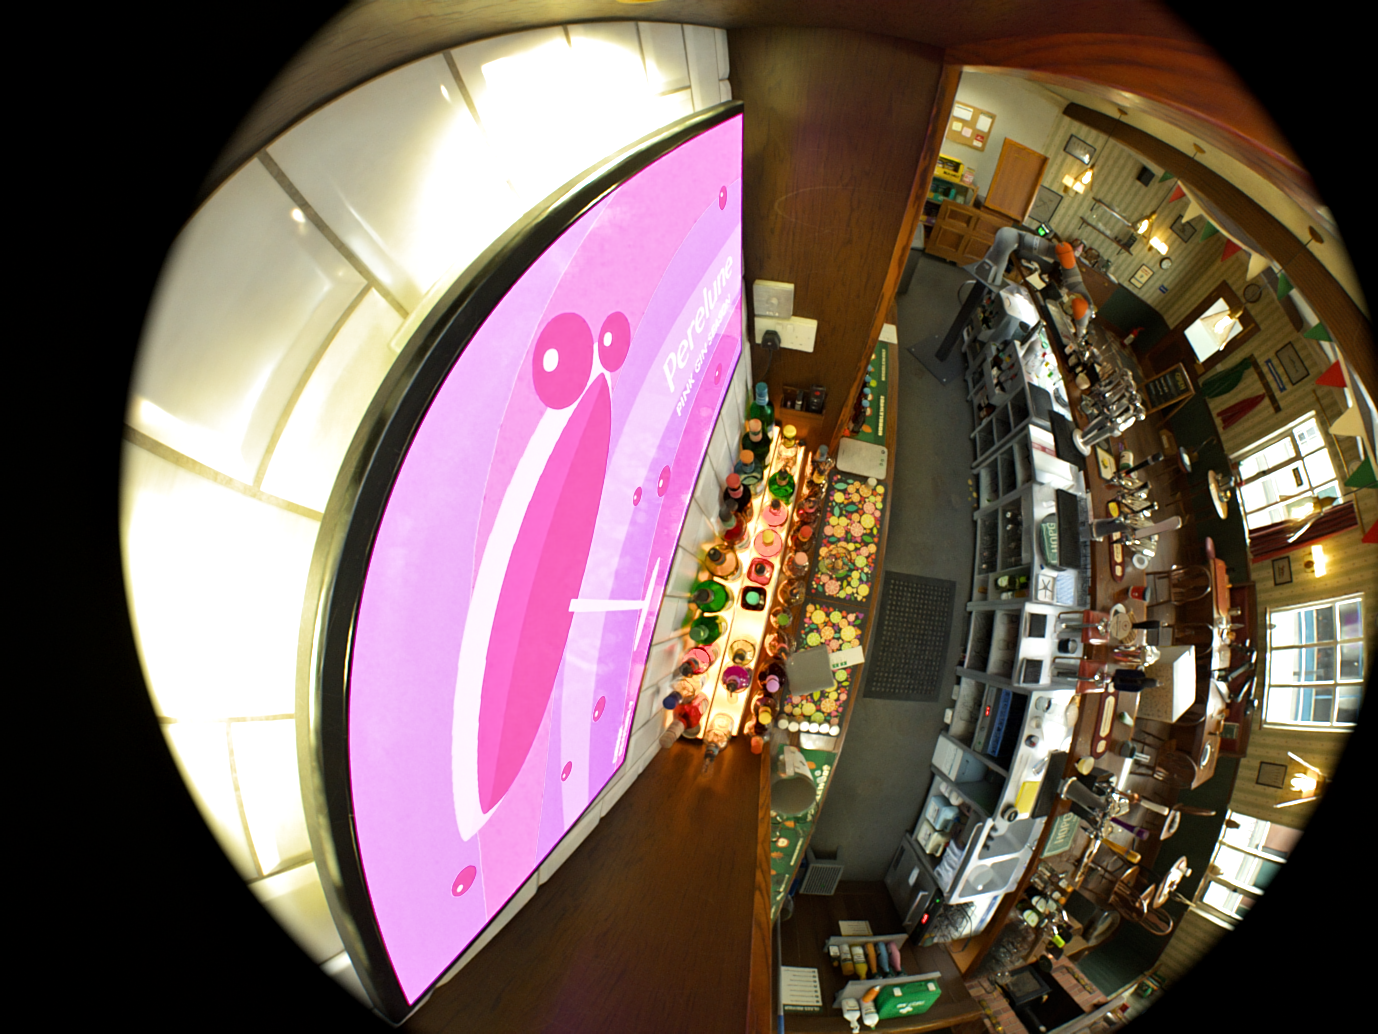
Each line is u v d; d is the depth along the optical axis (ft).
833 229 1.503
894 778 5.397
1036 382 5.415
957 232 9.265
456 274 0.310
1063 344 4.837
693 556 2.476
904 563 7.063
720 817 1.582
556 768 0.568
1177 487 7.192
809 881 4.030
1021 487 5.394
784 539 3.709
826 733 3.202
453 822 0.216
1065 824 2.115
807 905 3.613
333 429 0.202
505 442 0.362
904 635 6.521
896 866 4.217
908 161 0.979
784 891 2.370
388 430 0.183
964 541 7.148
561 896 0.585
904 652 6.386
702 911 0.743
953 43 0.308
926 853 3.955
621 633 0.970
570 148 0.397
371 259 0.177
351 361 0.205
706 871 1.032
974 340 8.578
